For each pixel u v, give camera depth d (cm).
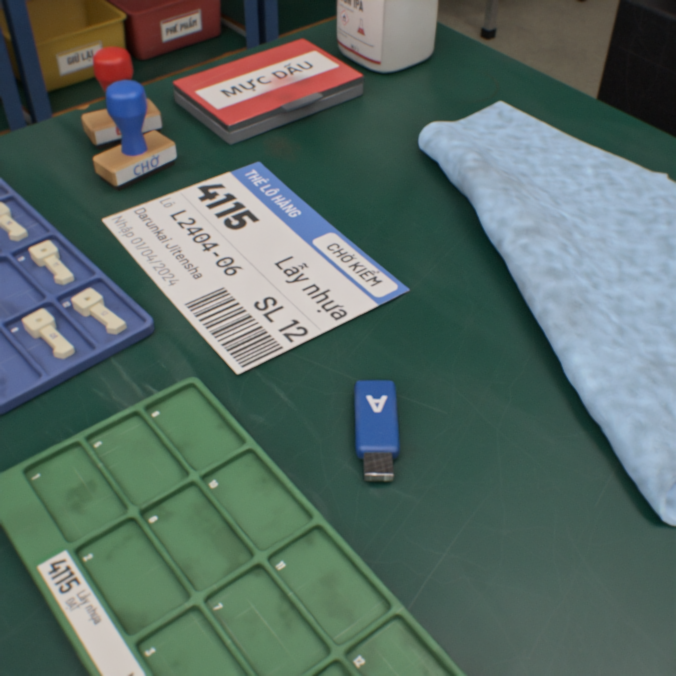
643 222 50.2
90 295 44.5
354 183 53.7
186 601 32.6
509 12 261.2
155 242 49.0
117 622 31.8
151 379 41.5
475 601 33.4
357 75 60.5
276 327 44.1
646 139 57.9
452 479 37.6
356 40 63.3
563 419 40.1
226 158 55.5
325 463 38.1
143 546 34.6
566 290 43.8
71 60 192.5
